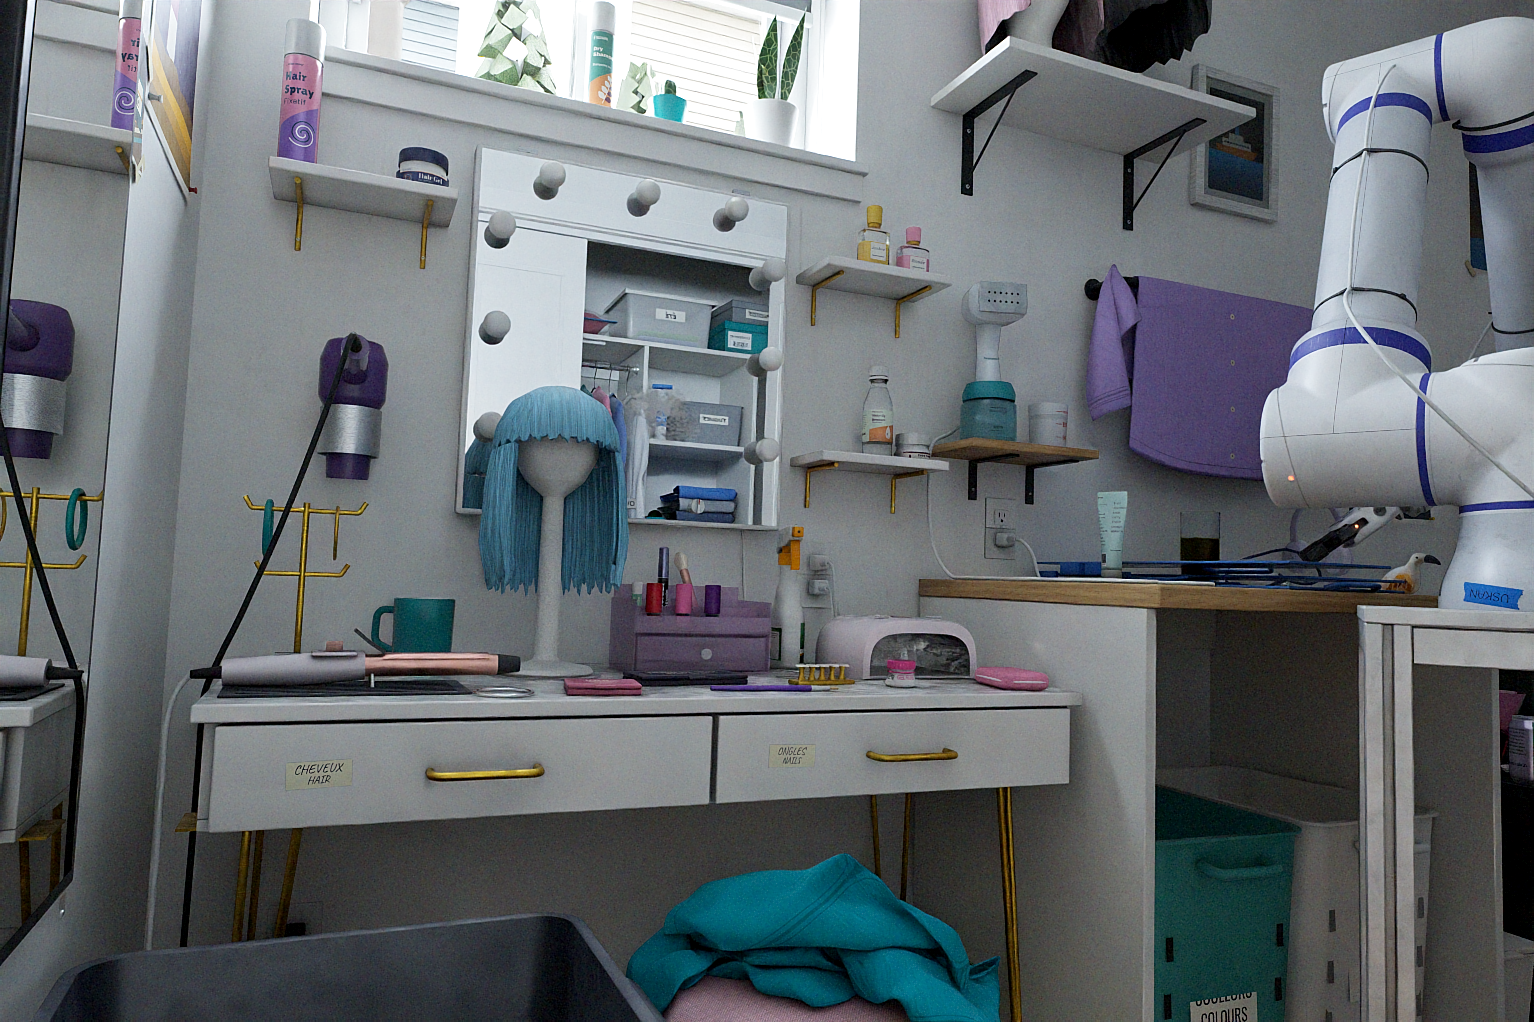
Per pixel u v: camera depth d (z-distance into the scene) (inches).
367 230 57.74
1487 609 41.85
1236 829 60.22
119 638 41.00
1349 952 58.49
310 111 53.72
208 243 54.51
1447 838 62.58
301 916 54.40
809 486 67.63
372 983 35.00
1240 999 54.01
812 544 67.60
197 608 53.40
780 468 65.48
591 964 34.05
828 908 39.36
